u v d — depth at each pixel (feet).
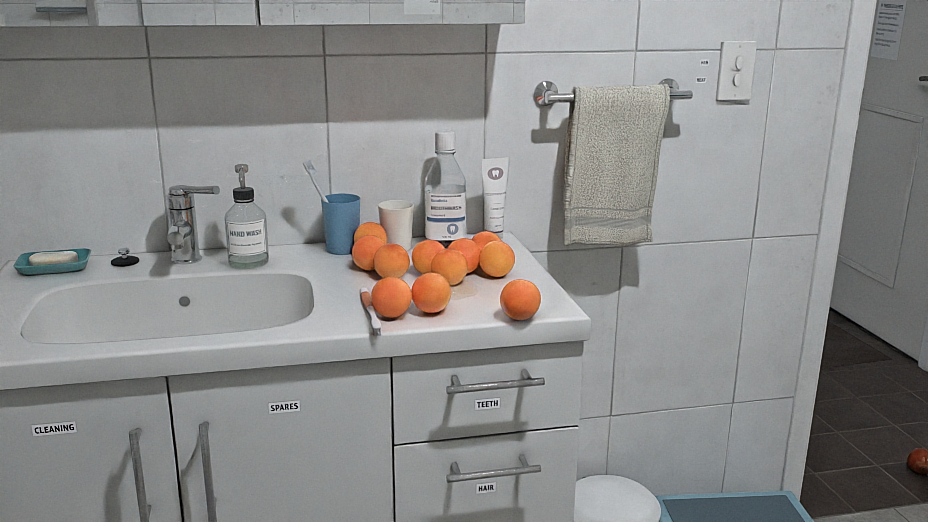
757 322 6.412
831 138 6.045
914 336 10.337
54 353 3.910
